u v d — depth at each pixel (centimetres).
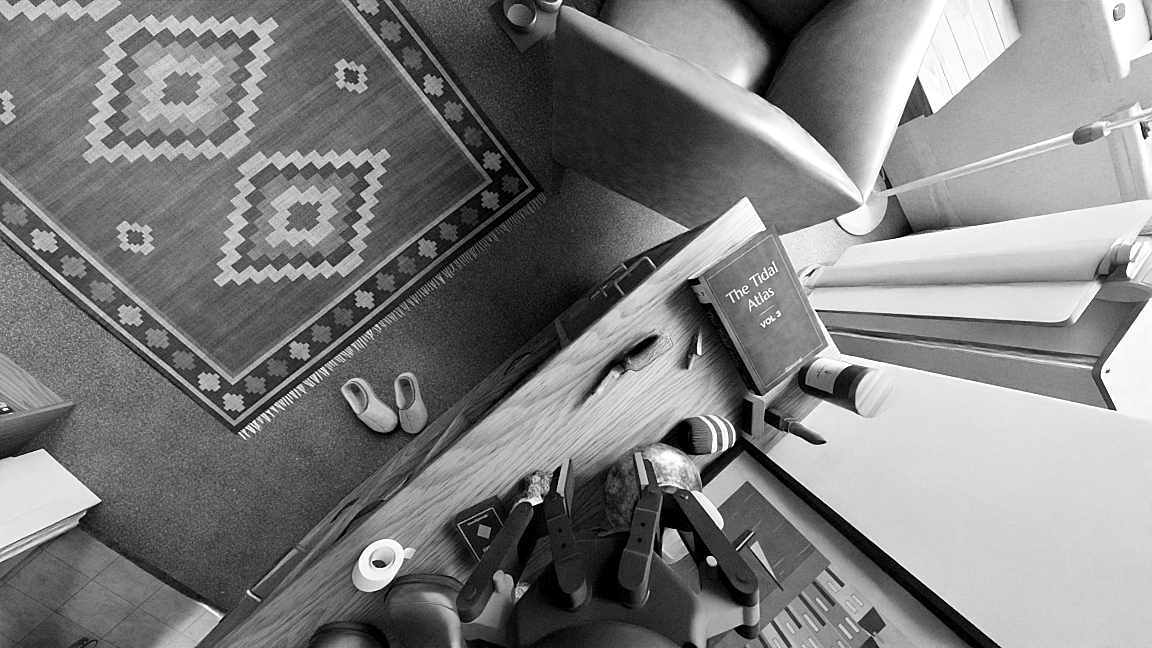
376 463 111.5
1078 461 27.3
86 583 98.9
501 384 71.5
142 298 91.3
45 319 87.8
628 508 34.2
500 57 101.0
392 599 36.1
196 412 98.6
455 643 36.1
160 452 98.1
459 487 39.5
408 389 108.8
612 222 115.5
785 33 69.7
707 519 13.9
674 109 46.2
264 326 98.5
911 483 34.7
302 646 38.5
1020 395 34.1
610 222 115.3
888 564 27.5
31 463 87.9
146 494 98.9
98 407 93.2
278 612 37.4
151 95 85.1
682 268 41.1
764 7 66.0
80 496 92.7
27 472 86.4
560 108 57.4
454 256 106.3
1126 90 76.1
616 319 40.4
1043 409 31.8
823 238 133.7
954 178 118.3
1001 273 60.1
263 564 108.8
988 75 93.9
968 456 33.1
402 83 96.4
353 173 97.3
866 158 51.2
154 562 102.1
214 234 92.6
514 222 109.0
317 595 38.0
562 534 13.6
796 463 46.1
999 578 25.4
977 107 100.5
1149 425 25.9
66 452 93.1
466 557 41.0
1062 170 94.4
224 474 102.6
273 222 95.1
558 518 14.6
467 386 113.8
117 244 88.3
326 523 90.4
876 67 50.9
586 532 42.9
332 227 98.3
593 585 11.5
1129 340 47.5
